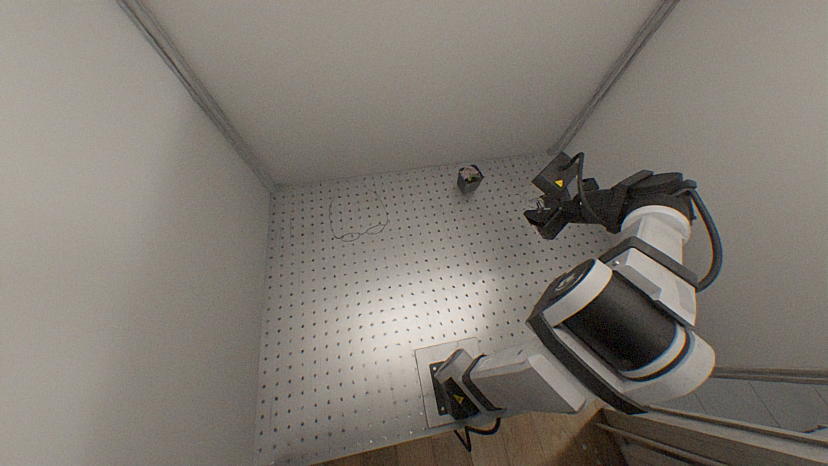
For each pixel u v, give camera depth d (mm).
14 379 205
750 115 413
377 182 768
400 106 589
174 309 360
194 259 411
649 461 946
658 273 214
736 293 463
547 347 220
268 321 597
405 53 489
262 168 669
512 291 632
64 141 262
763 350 441
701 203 311
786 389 1318
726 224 461
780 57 377
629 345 191
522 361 232
